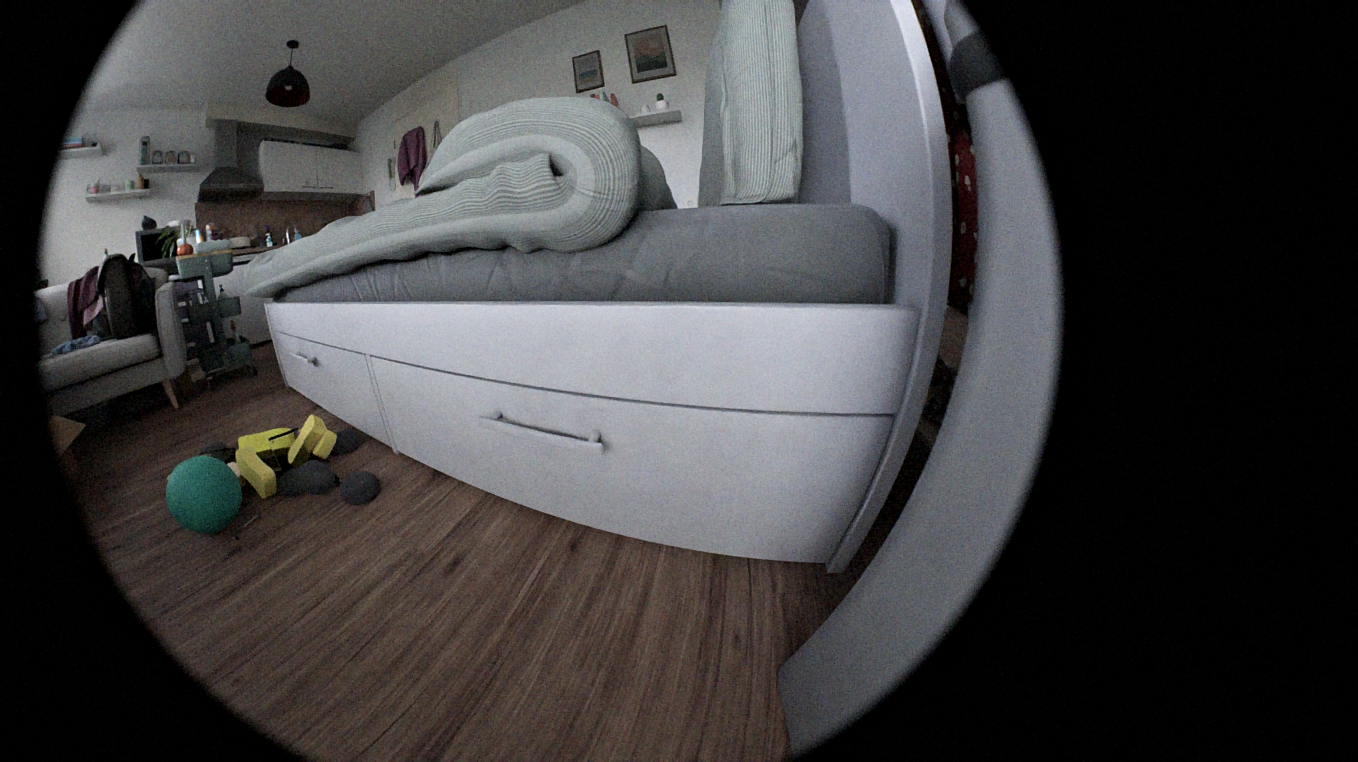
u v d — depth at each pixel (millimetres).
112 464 412
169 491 303
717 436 341
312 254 646
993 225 62
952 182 228
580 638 287
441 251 504
